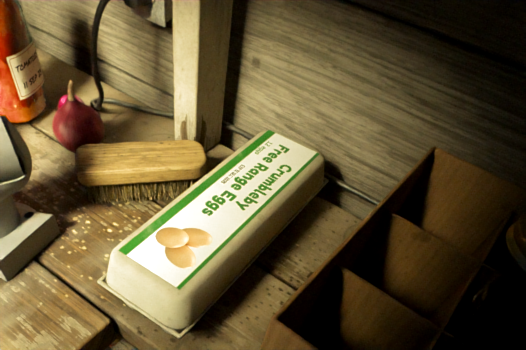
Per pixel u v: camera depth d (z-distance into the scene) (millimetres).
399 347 320
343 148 481
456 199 389
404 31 366
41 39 698
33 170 499
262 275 433
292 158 433
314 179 441
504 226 349
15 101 518
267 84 488
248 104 523
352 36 396
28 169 368
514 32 318
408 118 413
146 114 585
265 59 468
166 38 535
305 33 422
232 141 583
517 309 326
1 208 382
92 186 449
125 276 340
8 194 373
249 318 401
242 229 368
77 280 411
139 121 574
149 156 455
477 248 400
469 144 393
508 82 343
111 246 440
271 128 526
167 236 356
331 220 489
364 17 379
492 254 400
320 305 352
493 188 362
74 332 378
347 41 402
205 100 476
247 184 403
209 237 359
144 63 588
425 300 381
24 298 394
